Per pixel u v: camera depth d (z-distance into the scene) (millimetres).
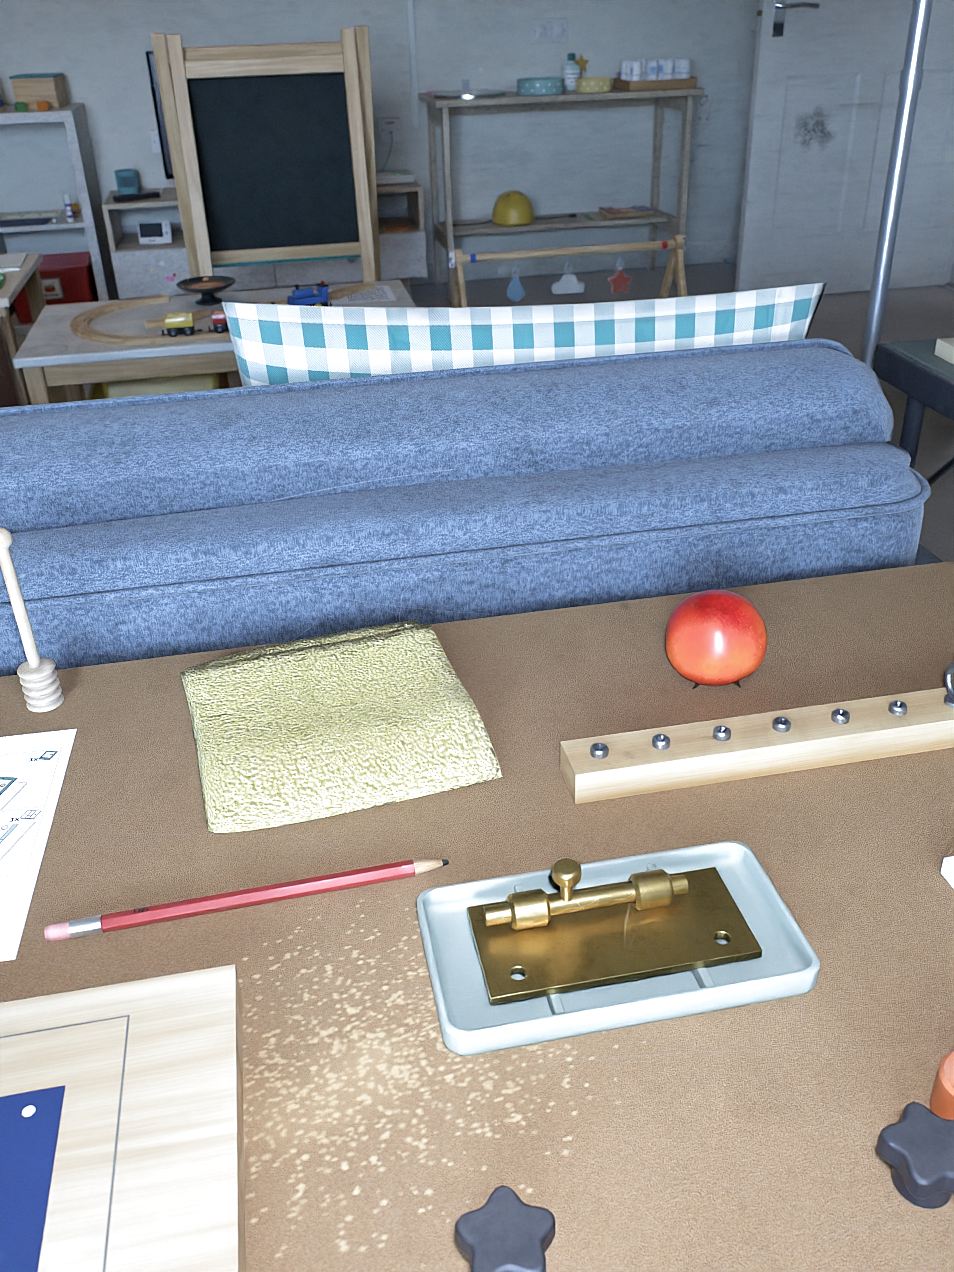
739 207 4914
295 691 612
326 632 709
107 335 2523
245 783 538
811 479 742
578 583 728
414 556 699
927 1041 413
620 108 4613
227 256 3148
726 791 544
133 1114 374
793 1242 348
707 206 4884
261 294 2885
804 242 4279
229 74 2806
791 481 739
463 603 718
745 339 855
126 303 2789
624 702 614
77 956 461
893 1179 362
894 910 471
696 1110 390
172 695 634
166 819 537
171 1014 411
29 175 4310
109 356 2453
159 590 670
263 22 4211
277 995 440
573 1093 397
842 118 4081
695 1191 364
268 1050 417
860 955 450
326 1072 408
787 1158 373
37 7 4049
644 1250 347
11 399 2678
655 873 454
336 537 691
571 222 4540
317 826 530
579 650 664
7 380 2662
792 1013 425
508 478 748
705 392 764
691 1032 419
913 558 785
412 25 4300
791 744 547
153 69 3977
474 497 727
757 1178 367
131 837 527
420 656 635
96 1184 352
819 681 627
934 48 4017
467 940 459
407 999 437
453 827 526
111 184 4381
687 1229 353
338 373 826
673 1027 421
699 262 4987
